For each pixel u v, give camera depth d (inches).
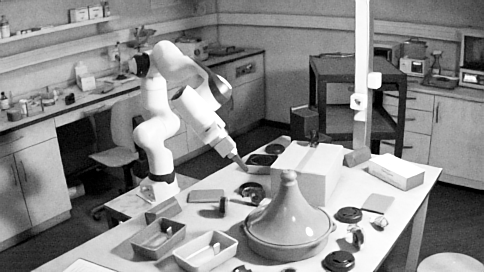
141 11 164.63
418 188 70.42
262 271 52.84
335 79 106.16
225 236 57.25
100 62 153.97
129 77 146.52
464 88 126.78
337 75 105.81
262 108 196.48
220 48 191.87
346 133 110.59
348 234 59.42
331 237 59.05
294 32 178.12
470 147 122.73
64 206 122.53
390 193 69.63
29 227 113.13
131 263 54.90
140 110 112.08
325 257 53.49
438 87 127.75
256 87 190.24
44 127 113.53
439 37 140.40
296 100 187.34
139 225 64.02
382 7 152.33
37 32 122.35
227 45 201.04
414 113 131.54
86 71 142.30
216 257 53.31
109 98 129.48
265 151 88.64
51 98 130.28
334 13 164.83
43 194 116.03
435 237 108.76
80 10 136.56
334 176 71.21
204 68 59.86
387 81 105.53
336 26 163.51
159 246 55.17
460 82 127.99
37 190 114.22
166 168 77.85
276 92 192.37
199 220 65.09
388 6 150.79
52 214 119.30
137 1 162.05
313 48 175.08
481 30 119.88
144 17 166.43
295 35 178.26
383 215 63.38
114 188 146.28
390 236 57.96
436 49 144.58
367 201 66.72
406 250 104.94
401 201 66.85
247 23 187.88
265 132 192.09
